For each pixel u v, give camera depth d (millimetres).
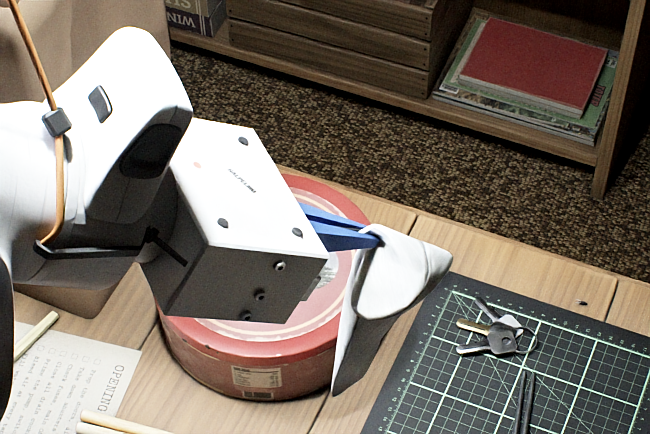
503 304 1155
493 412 1089
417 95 2220
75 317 1159
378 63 2200
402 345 1131
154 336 1146
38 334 1141
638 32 1911
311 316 1072
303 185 1157
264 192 712
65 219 615
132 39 634
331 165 2257
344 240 765
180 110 611
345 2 2125
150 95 610
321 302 1080
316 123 2317
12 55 914
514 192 2215
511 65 2209
